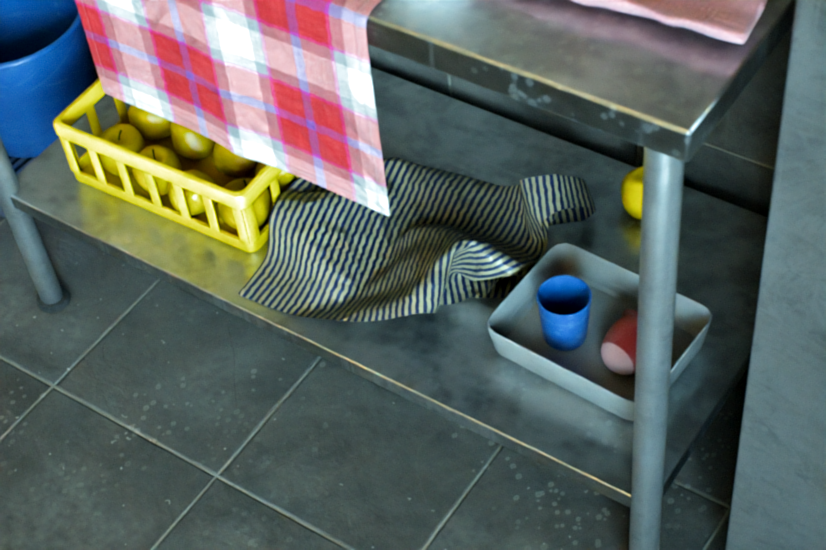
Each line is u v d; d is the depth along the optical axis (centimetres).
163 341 219.2
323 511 197.4
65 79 238.7
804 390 144.1
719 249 189.4
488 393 177.5
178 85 155.2
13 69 231.2
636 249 190.6
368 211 196.3
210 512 198.8
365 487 199.3
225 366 215.1
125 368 216.5
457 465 200.4
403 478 199.8
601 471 168.9
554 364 173.3
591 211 193.7
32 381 216.3
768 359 144.0
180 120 159.7
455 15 129.8
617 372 175.7
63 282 228.8
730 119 188.9
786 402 146.9
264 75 144.8
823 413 144.8
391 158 202.8
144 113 206.8
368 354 183.0
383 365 181.7
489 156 204.1
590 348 180.2
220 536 196.2
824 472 151.1
